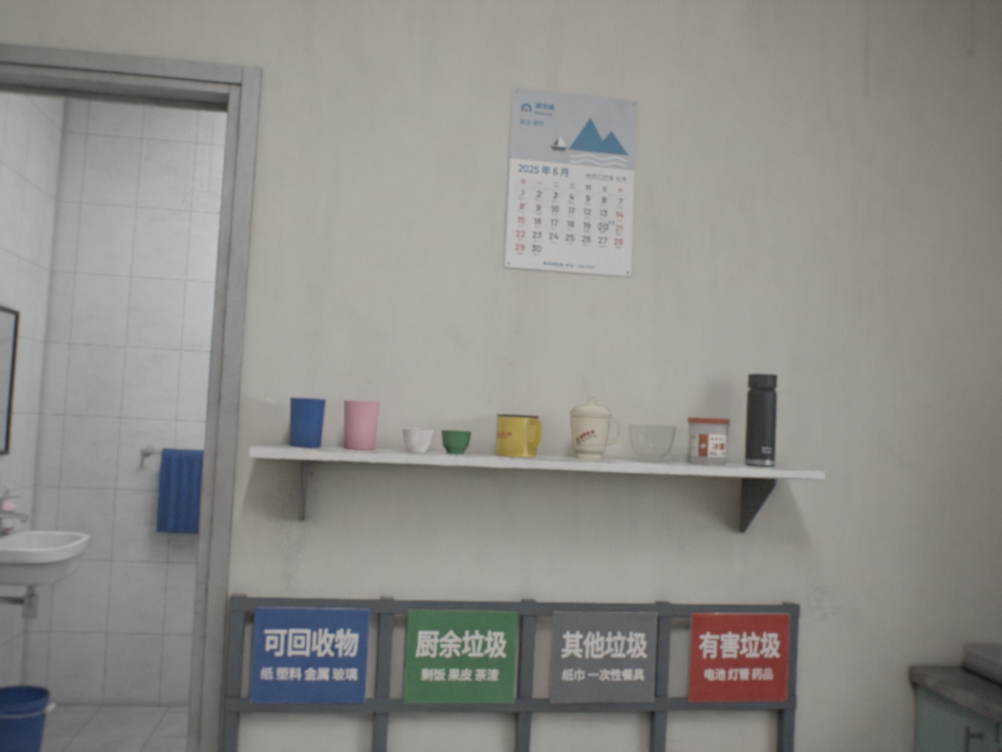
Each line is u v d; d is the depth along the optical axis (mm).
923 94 2174
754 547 2044
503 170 1991
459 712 1916
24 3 1840
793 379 2080
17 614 3816
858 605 2080
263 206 1901
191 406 4077
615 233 2023
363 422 1781
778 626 2002
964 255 2171
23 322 3717
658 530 2009
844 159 2130
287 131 1917
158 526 3943
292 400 1773
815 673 2054
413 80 1967
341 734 1874
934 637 2108
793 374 2081
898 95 2163
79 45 1854
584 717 1960
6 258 3498
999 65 2215
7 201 3472
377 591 1901
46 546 3562
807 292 2097
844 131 2133
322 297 1912
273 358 1889
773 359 2074
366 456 1714
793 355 2083
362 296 1926
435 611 1878
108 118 4078
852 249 2121
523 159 1996
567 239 2004
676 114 2065
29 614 3322
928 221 2159
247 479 1868
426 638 1873
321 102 1932
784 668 1999
